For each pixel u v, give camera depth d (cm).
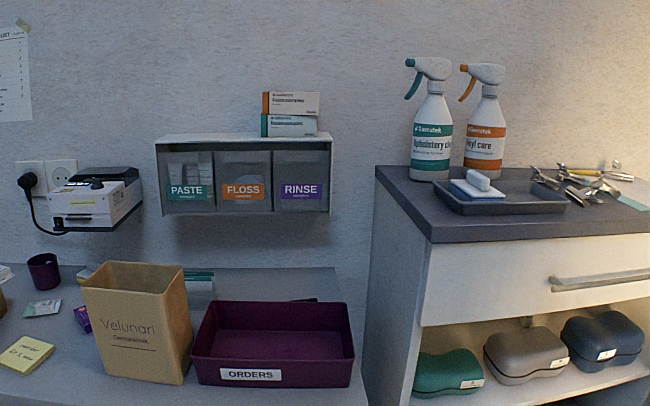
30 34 66.4
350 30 74.2
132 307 47.2
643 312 79.1
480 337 91.8
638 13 77.4
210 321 61.5
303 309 64.8
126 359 50.2
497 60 78.8
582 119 85.1
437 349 87.9
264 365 50.8
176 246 84.9
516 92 81.5
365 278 92.2
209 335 60.2
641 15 77.7
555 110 83.7
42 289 71.2
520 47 78.2
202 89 75.0
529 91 81.6
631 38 79.4
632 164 90.7
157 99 74.5
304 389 52.8
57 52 68.6
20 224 79.1
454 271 53.5
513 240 53.0
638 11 77.3
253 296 76.5
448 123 68.3
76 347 56.5
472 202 53.0
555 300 57.7
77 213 62.5
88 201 61.9
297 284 81.8
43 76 69.7
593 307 97.9
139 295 46.6
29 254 81.7
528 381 75.5
